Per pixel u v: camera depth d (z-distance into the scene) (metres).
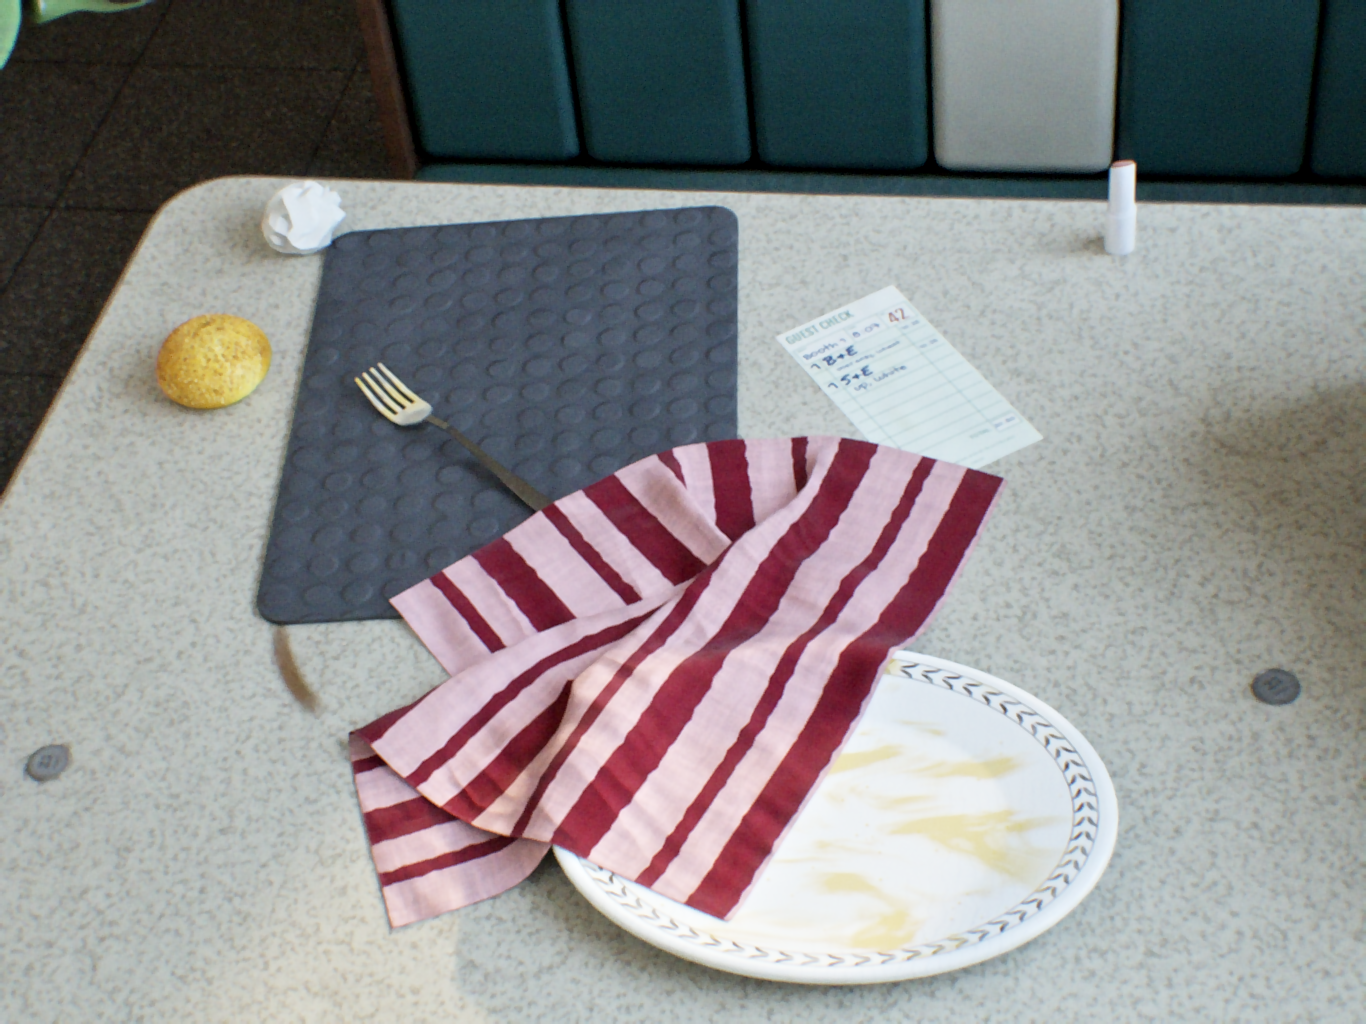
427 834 1.219
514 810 1.208
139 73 3.119
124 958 1.187
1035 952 1.130
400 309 1.521
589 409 1.433
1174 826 1.173
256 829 1.235
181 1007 1.162
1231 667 1.240
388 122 2.087
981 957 1.106
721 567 1.298
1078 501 1.338
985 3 1.904
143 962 1.184
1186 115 1.938
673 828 1.189
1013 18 1.908
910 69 1.959
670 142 2.053
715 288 1.501
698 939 1.130
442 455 1.418
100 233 2.880
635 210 1.573
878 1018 1.113
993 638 1.272
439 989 1.152
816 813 1.188
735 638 1.276
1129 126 1.958
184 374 1.460
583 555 1.344
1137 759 1.204
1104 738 1.216
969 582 1.303
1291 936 1.121
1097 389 1.401
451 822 1.222
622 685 1.240
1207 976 1.111
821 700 1.235
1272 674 1.232
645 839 1.184
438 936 1.174
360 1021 1.144
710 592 1.294
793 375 1.440
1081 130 1.966
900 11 1.924
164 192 2.926
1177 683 1.237
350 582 1.351
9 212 2.930
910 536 1.331
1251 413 1.373
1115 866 1.160
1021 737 1.199
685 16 1.966
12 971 1.189
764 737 1.225
